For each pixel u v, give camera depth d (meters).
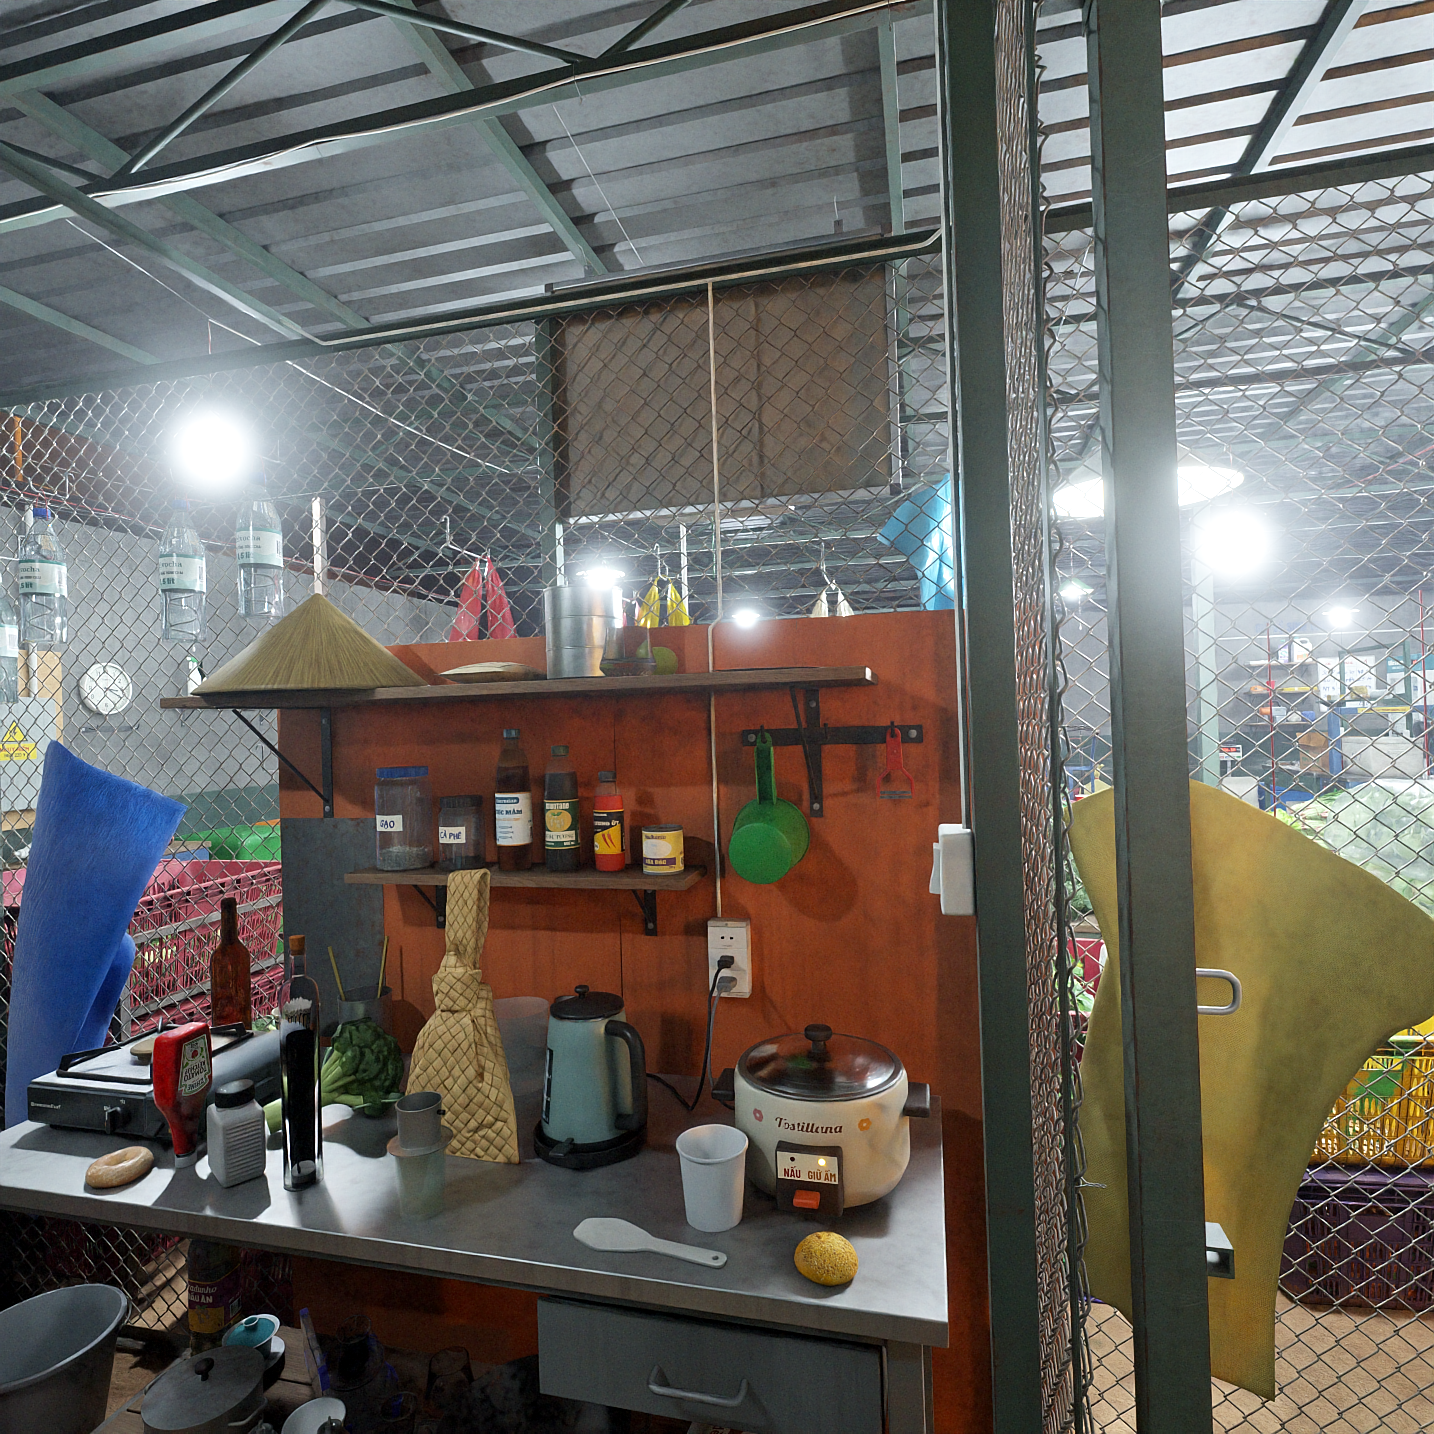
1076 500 1.918
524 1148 1.318
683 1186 1.113
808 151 2.598
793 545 8.578
